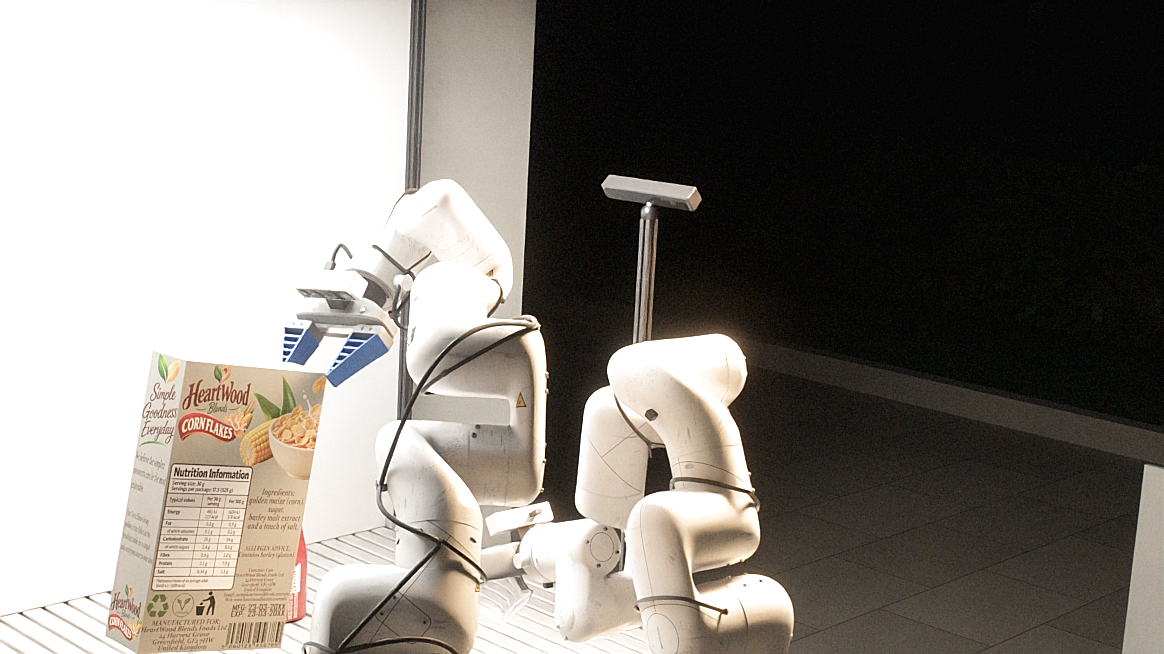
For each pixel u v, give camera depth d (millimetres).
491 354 1804
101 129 2629
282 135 2869
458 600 1656
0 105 2506
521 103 3447
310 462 1957
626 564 2262
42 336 2617
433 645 1643
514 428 1808
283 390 1918
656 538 1889
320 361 3007
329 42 2905
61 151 2588
